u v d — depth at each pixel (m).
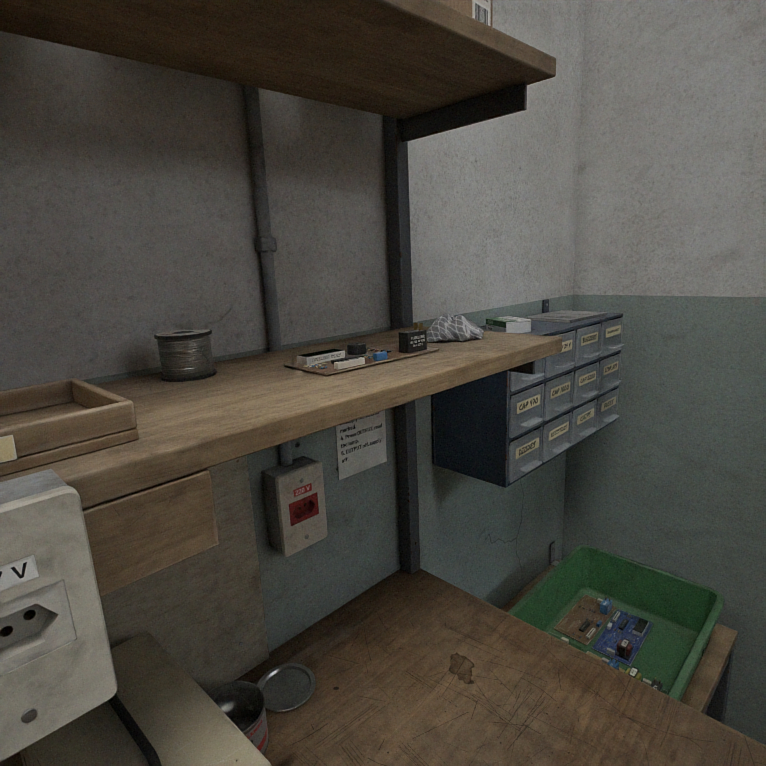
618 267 1.170
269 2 0.391
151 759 0.396
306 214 0.685
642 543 1.258
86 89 0.491
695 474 1.141
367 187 0.753
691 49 0.995
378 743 0.594
